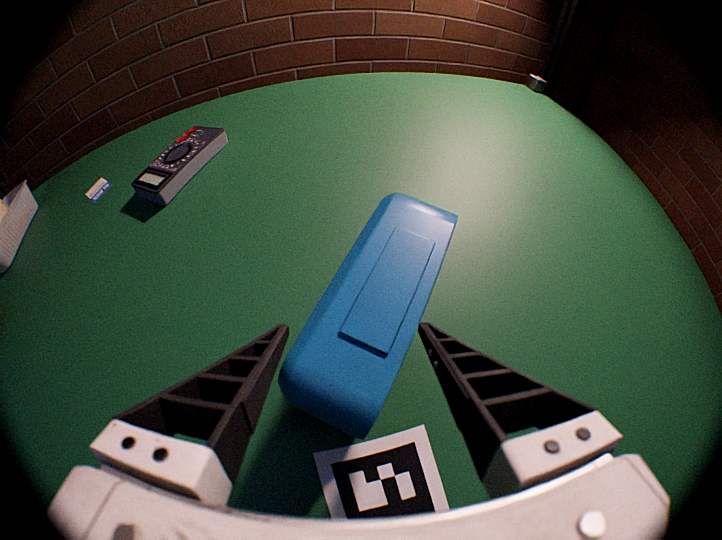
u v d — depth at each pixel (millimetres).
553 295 208
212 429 64
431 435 153
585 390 163
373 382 99
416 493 133
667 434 125
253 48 470
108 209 250
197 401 63
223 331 184
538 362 178
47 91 248
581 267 225
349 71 608
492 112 382
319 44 516
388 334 108
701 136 340
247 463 138
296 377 100
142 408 55
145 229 232
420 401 165
